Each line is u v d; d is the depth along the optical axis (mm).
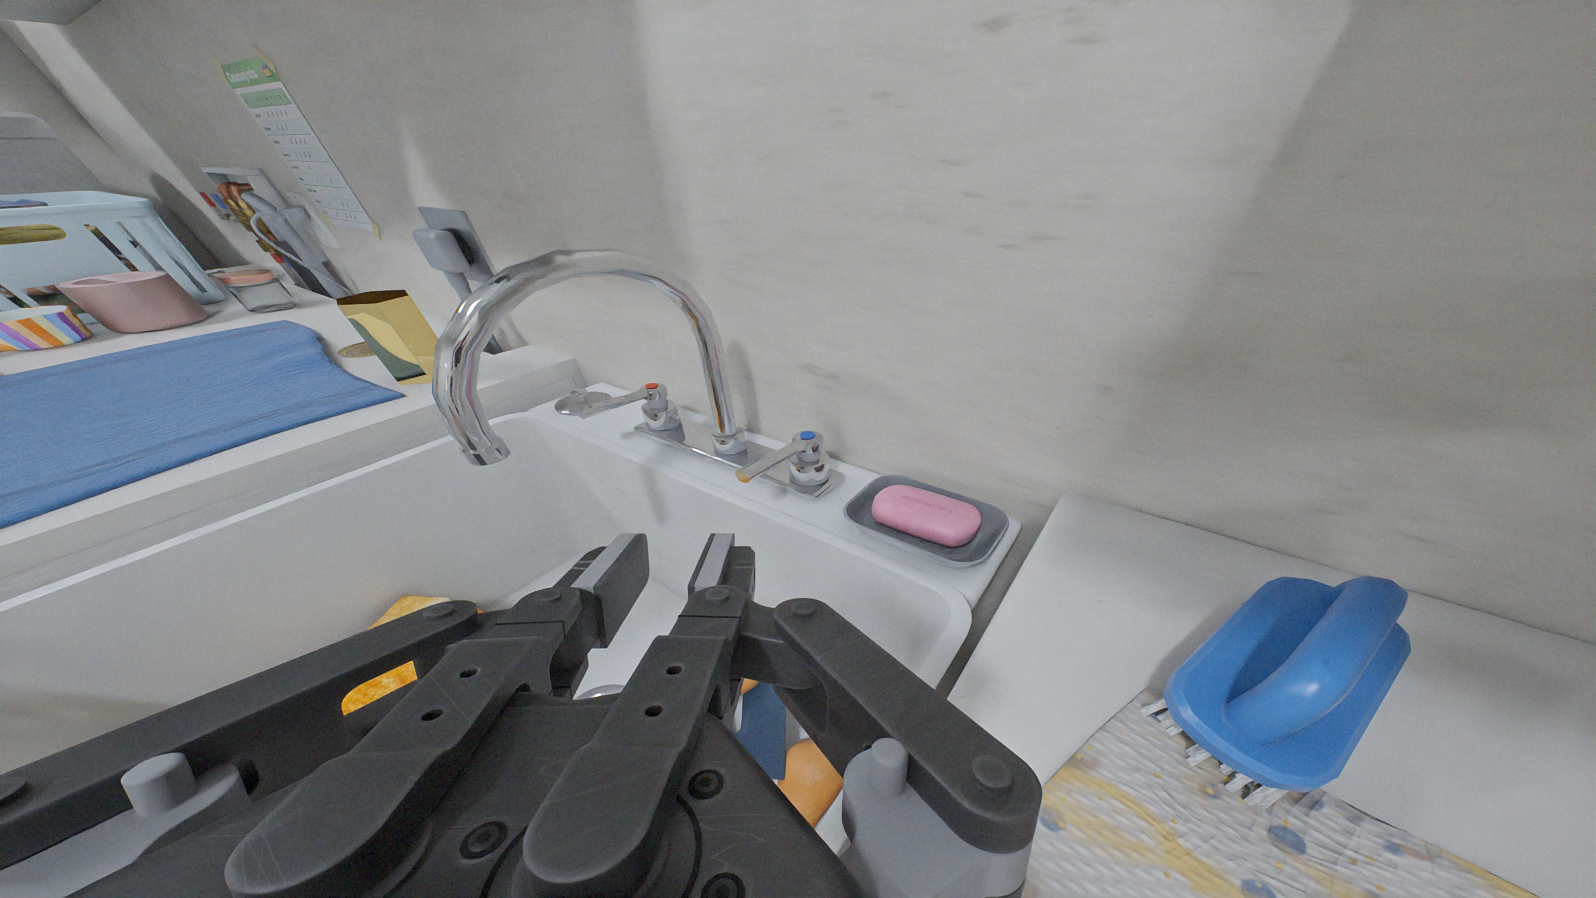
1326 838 195
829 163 329
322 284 995
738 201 387
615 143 416
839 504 459
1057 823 201
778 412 533
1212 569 320
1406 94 191
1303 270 239
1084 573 318
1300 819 201
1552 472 237
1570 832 199
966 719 74
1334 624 204
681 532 571
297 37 566
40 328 739
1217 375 287
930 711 75
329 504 498
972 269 324
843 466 512
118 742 67
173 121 980
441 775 60
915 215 321
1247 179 229
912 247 336
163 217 1531
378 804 53
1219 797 208
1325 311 244
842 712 82
